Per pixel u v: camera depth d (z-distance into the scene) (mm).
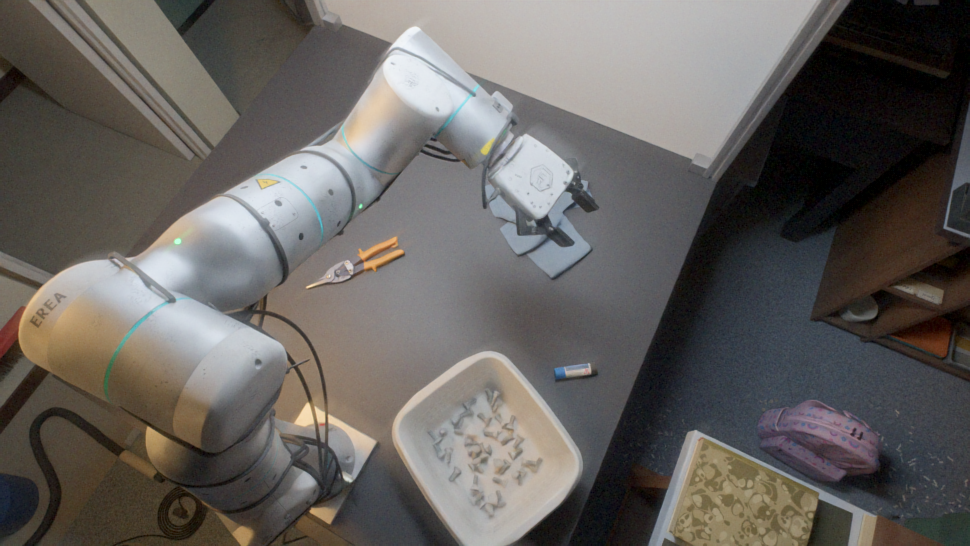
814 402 1763
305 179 555
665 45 1095
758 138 1542
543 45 1258
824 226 2260
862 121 1588
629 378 1154
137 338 383
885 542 1055
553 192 765
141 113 2149
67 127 2581
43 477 1978
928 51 1497
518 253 1257
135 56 1919
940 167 1675
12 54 2192
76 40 1806
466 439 1097
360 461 1093
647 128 1335
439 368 1176
